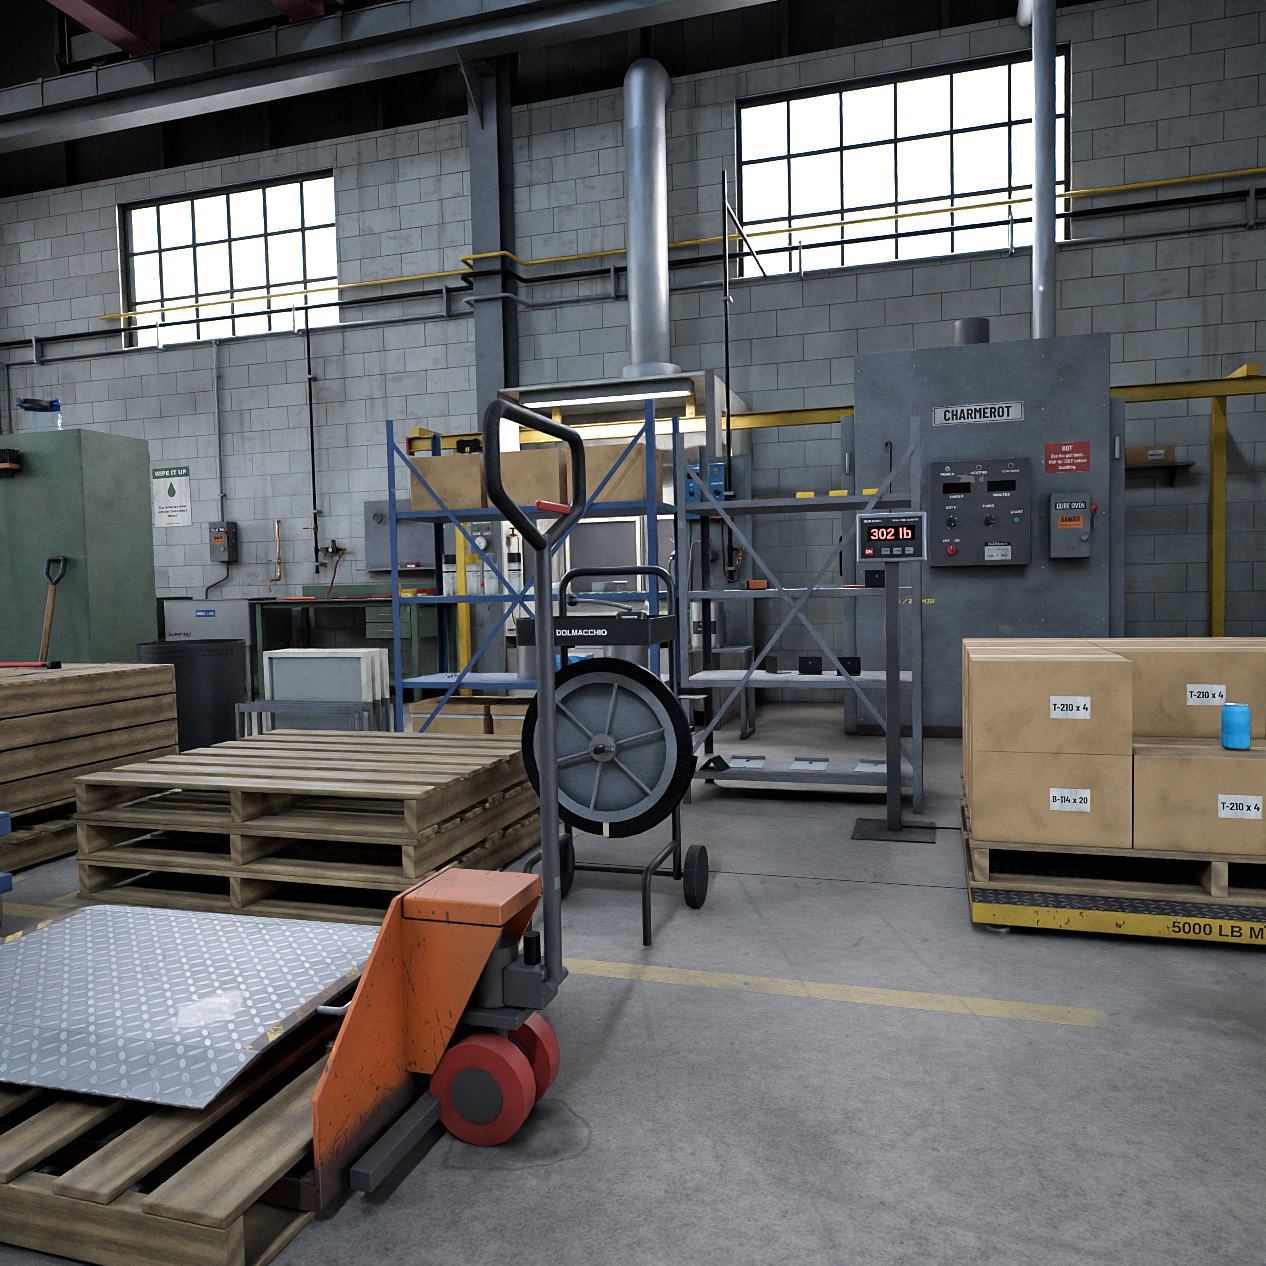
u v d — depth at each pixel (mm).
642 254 7320
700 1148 1643
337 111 8638
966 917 2725
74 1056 1629
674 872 2837
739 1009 2173
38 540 5144
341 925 2238
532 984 1669
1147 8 6630
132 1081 1553
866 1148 1633
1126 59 6684
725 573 6031
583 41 7944
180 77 8099
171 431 9188
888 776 3637
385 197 8394
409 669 8588
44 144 8818
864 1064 1915
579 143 7858
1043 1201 1485
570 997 2255
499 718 4538
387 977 1632
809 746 5563
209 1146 1551
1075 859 2917
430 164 8252
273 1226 1442
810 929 2659
